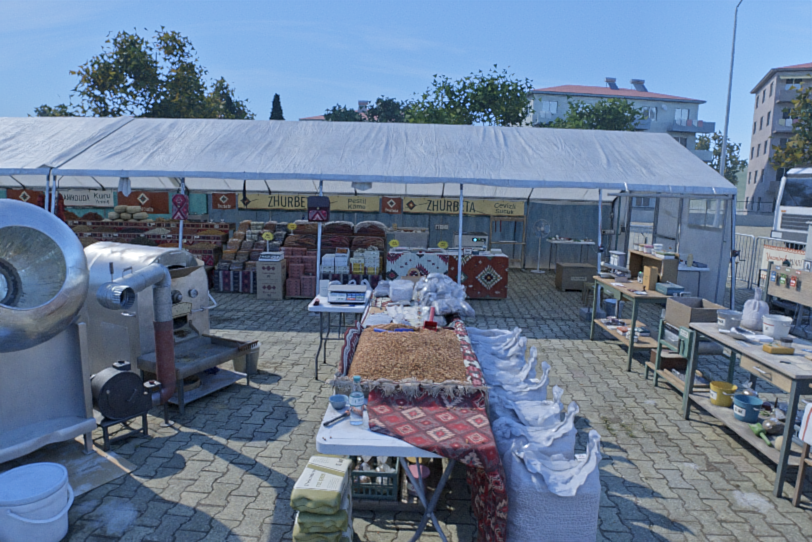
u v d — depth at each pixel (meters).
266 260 8.005
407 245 11.295
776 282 3.890
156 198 11.941
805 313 7.613
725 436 3.837
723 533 2.697
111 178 11.550
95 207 11.984
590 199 11.959
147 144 8.432
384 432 2.216
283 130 9.143
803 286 3.603
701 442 3.739
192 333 4.523
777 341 3.571
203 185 11.793
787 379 2.999
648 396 4.608
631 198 11.066
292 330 6.445
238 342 4.515
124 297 2.816
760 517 2.833
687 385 4.118
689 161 8.209
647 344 5.296
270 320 6.889
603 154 8.427
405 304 4.609
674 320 4.574
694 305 4.724
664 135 9.366
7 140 8.441
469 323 7.042
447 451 2.101
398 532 2.686
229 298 8.134
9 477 2.474
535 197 11.952
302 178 7.307
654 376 4.852
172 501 2.869
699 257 8.346
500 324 7.029
